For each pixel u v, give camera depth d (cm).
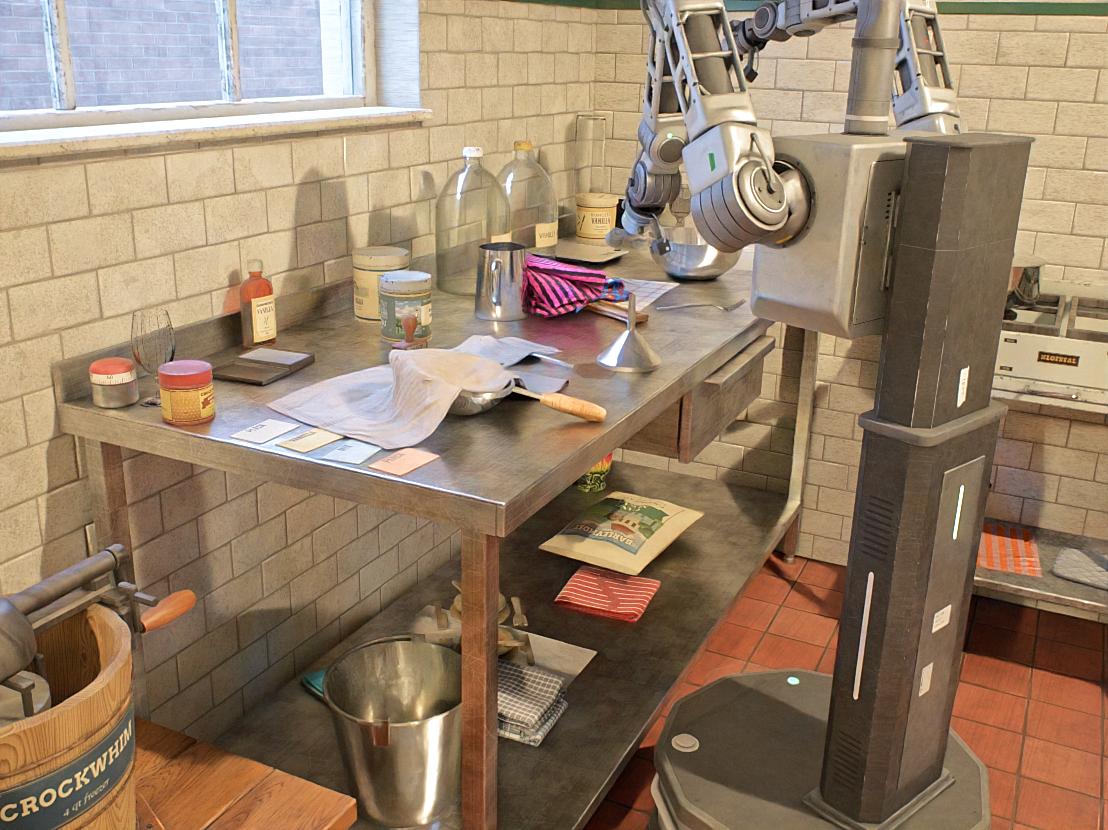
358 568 235.4
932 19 180.3
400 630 233.2
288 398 160.1
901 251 144.5
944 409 149.6
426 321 191.3
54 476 158.5
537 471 136.0
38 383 153.4
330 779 185.9
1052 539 270.7
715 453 319.5
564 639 231.4
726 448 317.5
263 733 197.7
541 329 203.0
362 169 213.6
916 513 150.7
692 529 285.6
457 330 200.8
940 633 163.5
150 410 154.2
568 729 201.2
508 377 156.9
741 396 217.7
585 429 151.2
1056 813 212.5
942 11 260.1
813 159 144.5
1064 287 258.1
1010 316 245.7
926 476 148.9
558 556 268.7
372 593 242.5
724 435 316.7
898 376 148.6
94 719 112.9
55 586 123.3
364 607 240.2
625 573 260.9
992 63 258.9
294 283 200.5
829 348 295.7
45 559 159.5
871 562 156.2
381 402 157.2
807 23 202.3
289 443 142.5
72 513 162.6
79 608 126.6
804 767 183.2
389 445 142.3
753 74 215.4
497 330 201.5
